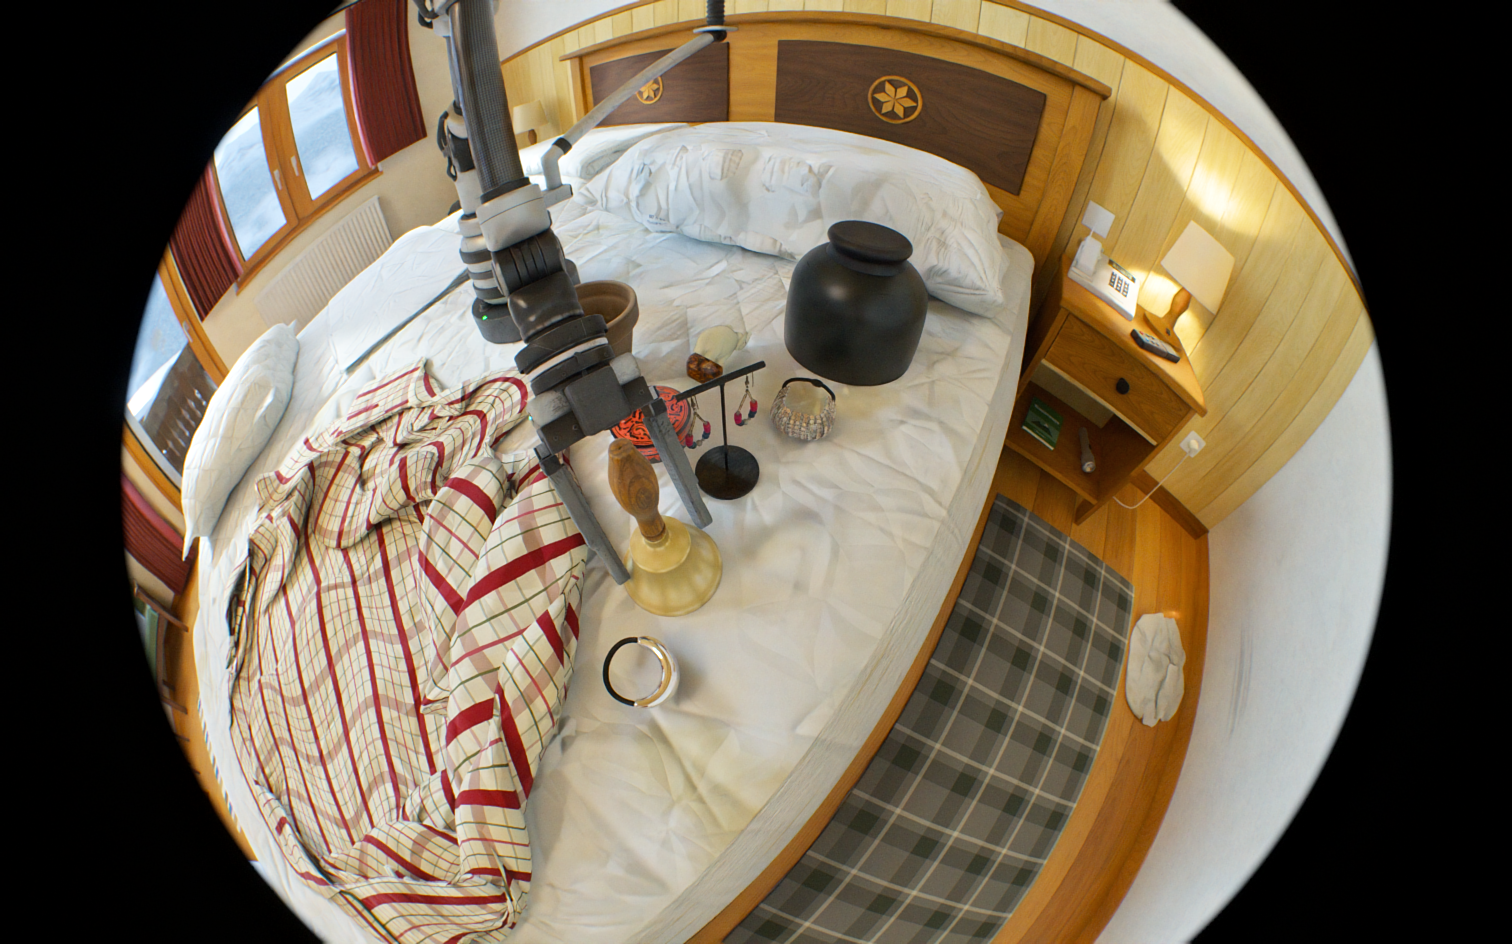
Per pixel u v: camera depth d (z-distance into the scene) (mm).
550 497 323
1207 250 340
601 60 877
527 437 392
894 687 298
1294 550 332
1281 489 448
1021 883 421
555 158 401
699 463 372
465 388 416
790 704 263
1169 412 550
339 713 197
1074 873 395
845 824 571
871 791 609
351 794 151
